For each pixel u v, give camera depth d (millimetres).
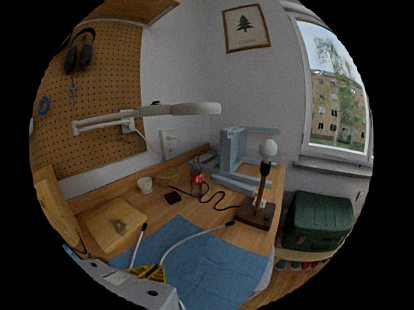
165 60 587
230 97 853
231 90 834
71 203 265
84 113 315
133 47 403
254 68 691
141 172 544
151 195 474
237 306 72
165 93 635
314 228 338
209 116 1005
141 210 384
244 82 761
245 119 828
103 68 332
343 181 444
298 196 592
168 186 543
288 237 430
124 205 377
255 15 523
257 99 741
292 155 681
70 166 284
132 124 445
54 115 208
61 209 145
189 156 825
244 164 743
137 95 484
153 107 240
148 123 581
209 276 173
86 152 339
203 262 212
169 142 668
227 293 121
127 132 465
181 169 714
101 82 343
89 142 347
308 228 356
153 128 610
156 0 247
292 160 686
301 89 552
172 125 713
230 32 687
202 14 727
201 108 215
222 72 834
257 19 532
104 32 263
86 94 306
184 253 237
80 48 209
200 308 78
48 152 197
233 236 283
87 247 167
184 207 411
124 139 468
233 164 703
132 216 331
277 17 440
